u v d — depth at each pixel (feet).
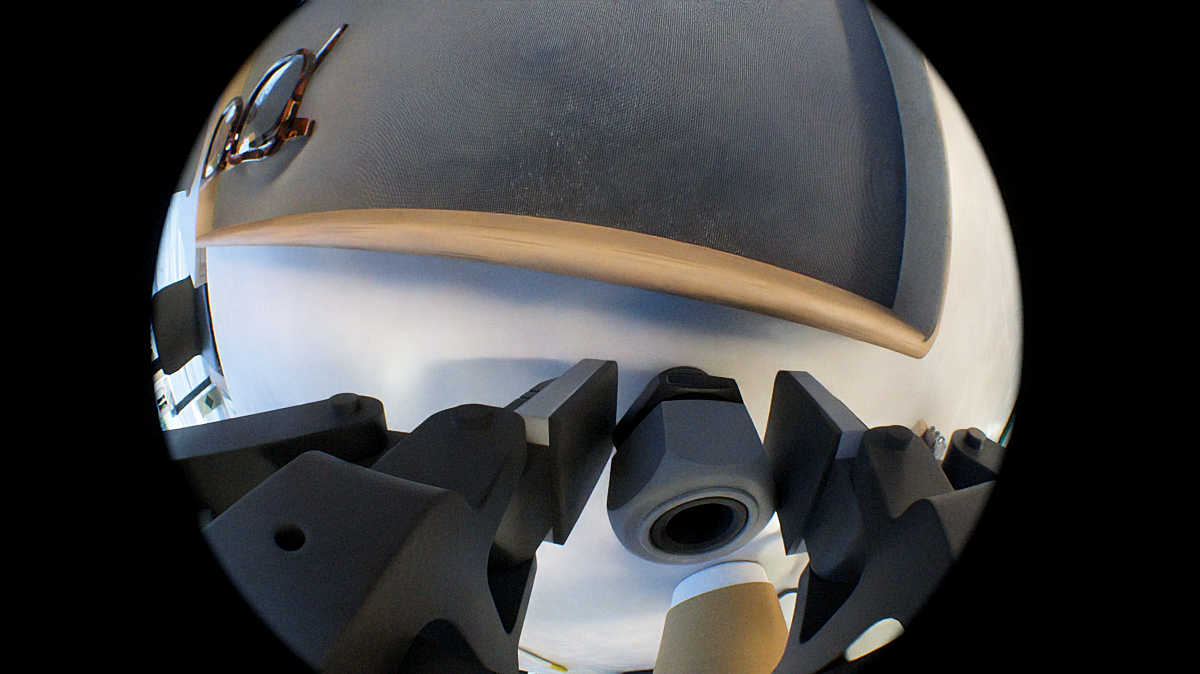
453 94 0.204
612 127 0.206
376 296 0.297
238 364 0.404
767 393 0.284
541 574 0.420
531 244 0.174
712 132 0.198
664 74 0.187
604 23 0.173
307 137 0.218
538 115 0.208
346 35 0.166
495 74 0.197
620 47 0.181
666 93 0.192
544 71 0.194
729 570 0.351
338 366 0.335
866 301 0.215
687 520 0.193
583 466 0.183
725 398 0.219
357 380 0.337
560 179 0.223
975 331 0.207
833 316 0.165
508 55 0.190
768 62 0.166
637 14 0.166
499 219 0.225
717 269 0.171
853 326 0.165
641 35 0.175
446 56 0.190
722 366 0.281
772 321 0.263
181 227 0.536
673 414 0.195
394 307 0.298
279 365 0.362
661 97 0.194
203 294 1.759
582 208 0.228
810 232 0.211
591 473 0.202
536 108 0.206
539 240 0.175
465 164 0.224
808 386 0.177
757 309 0.174
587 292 0.274
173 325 1.362
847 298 0.197
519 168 0.223
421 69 0.195
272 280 0.313
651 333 0.279
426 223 0.181
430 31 0.178
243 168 0.230
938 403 0.258
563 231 0.197
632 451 0.203
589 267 0.175
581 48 0.185
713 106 0.191
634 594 0.422
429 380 0.320
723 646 0.218
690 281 0.171
